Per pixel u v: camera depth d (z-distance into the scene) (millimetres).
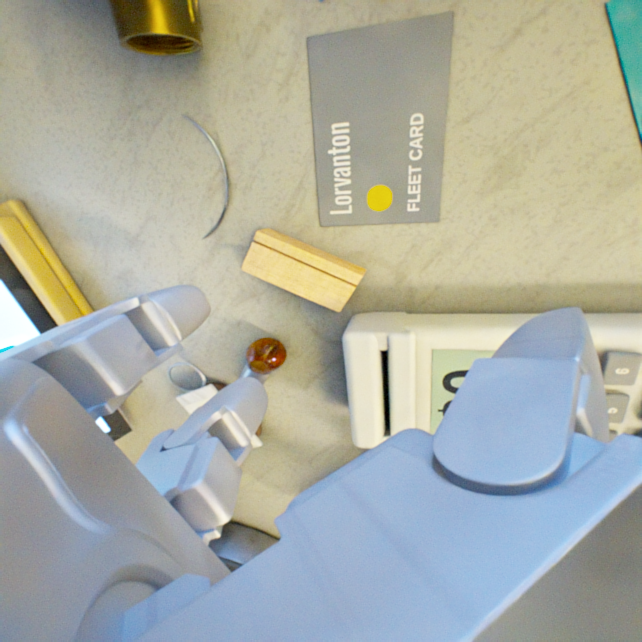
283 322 203
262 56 148
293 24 141
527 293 165
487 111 138
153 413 267
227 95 158
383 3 132
